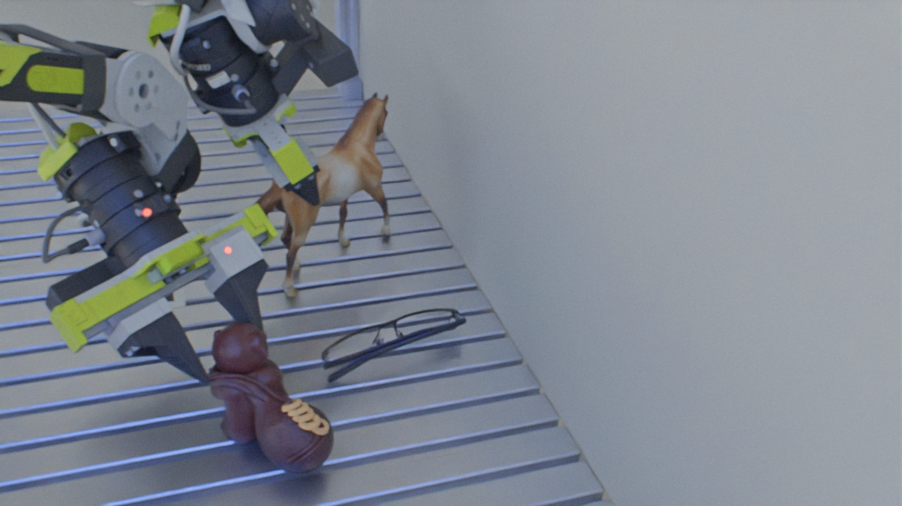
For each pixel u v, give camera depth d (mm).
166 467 655
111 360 758
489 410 726
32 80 543
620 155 571
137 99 640
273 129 728
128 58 628
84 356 761
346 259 921
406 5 1015
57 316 609
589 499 657
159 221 655
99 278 704
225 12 682
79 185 650
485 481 674
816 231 403
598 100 591
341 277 886
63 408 714
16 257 894
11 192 1006
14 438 674
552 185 681
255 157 1113
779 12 408
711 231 483
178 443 677
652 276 551
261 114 746
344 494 641
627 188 567
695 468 530
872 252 371
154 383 735
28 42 1353
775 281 435
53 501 623
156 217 655
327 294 859
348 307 852
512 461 677
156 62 651
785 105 412
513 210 768
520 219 754
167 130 683
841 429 403
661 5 503
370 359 752
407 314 780
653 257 546
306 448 629
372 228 973
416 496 642
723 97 457
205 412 710
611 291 607
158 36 712
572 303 672
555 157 669
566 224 665
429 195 1020
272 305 839
